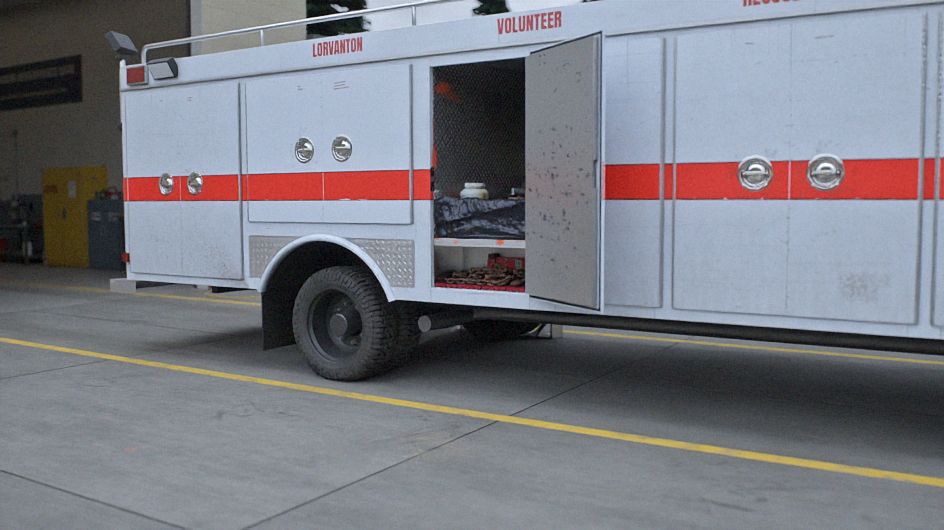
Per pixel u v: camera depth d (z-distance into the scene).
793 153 3.664
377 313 5.079
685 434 4.047
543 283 4.199
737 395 4.834
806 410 4.478
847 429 4.102
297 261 5.531
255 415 4.438
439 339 6.813
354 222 4.978
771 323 3.774
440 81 4.737
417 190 4.742
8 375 5.436
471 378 5.338
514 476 3.453
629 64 4.030
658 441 3.933
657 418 4.345
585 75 3.805
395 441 3.959
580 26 4.164
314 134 5.097
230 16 10.795
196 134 5.645
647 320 4.675
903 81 3.417
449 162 4.841
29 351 6.303
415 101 4.711
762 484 3.329
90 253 13.807
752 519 2.966
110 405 4.648
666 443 3.900
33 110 15.251
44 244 14.440
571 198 3.946
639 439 3.968
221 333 7.147
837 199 3.581
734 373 5.438
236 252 5.515
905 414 4.370
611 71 4.080
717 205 3.854
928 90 3.383
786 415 4.380
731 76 3.782
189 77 5.667
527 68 4.261
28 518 2.984
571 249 3.962
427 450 3.813
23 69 15.336
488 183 5.204
